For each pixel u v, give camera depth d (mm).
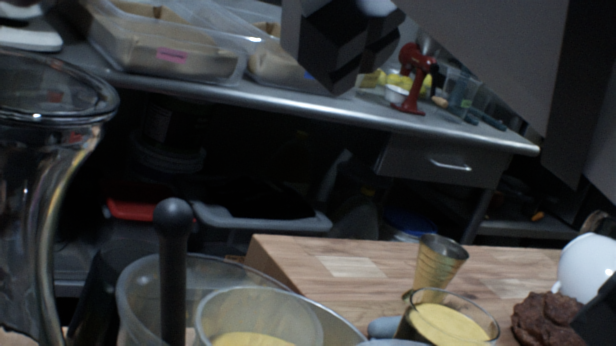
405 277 841
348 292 760
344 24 126
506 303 864
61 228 2022
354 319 710
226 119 2736
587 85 64
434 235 794
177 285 333
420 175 2201
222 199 2062
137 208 1921
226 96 1736
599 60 60
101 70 1564
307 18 126
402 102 2191
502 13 73
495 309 838
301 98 1897
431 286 764
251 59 1877
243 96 1761
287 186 2360
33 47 1488
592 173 78
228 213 2044
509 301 873
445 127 2160
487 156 2311
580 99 67
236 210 2026
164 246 318
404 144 2116
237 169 2856
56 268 1848
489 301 854
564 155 78
